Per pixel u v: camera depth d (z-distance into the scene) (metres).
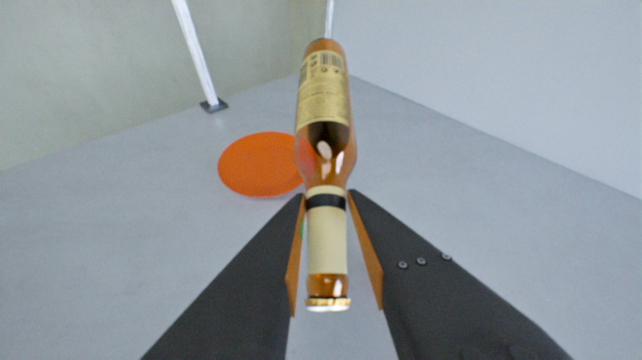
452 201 0.450
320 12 1.123
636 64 0.410
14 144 0.808
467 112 0.648
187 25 0.472
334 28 0.808
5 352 0.246
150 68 0.965
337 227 0.124
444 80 0.646
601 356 0.286
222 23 1.064
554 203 0.468
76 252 0.325
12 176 0.410
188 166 0.461
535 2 0.454
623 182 0.501
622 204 0.481
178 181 0.431
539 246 0.392
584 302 0.331
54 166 0.433
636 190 0.493
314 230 0.123
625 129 0.459
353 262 0.346
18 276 0.298
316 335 0.278
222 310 0.056
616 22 0.402
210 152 0.495
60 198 0.385
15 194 0.384
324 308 0.103
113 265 0.317
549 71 0.491
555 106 0.513
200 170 0.456
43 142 0.859
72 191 0.397
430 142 0.587
